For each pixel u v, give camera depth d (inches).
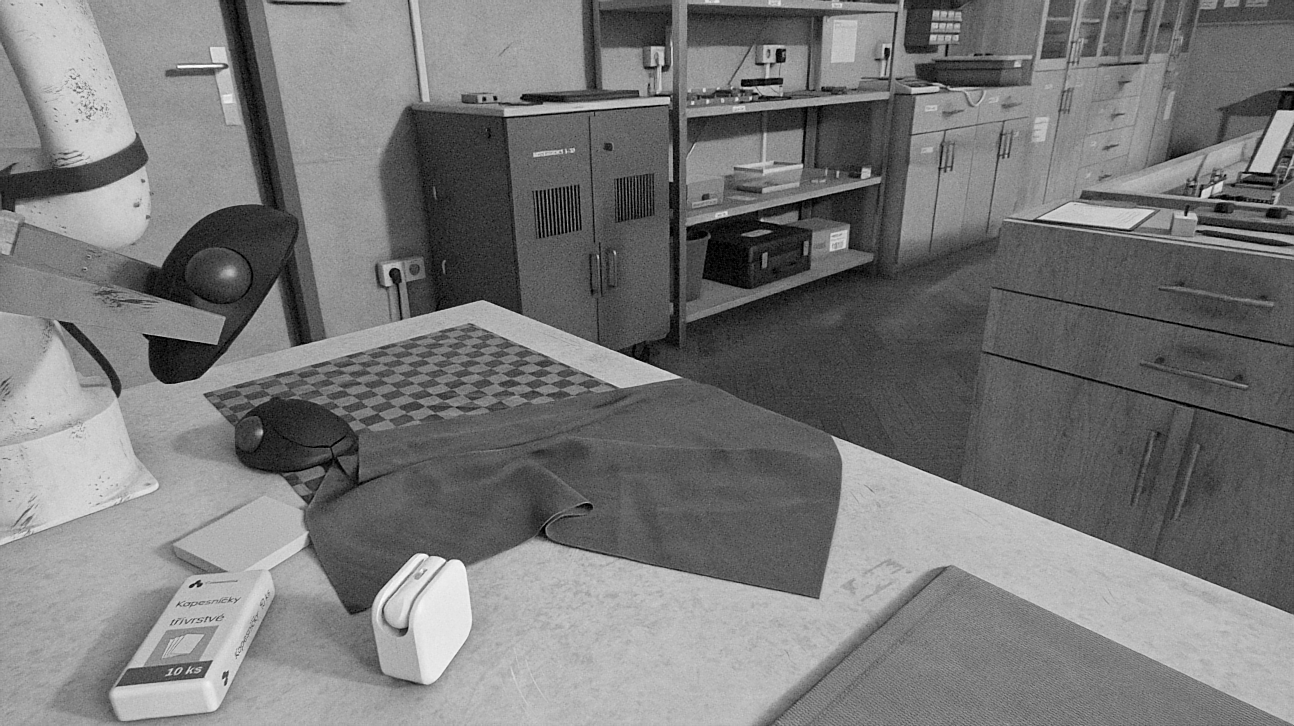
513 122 82.10
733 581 20.67
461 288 99.18
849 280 148.81
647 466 26.31
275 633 19.15
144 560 22.08
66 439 23.46
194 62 83.46
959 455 84.07
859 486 25.09
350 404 31.74
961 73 165.73
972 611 19.15
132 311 15.25
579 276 94.15
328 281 95.64
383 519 23.66
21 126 75.16
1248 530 50.21
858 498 24.42
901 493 24.65
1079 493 57.76
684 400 31.31
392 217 99.07
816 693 16.73
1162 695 16.58
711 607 19.75
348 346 38.28
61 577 21.41
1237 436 49.22
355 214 95.68
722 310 121.30
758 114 141.88
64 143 20.03
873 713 16.26
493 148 84.71
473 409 31.06
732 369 108.11
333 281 96.07
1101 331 53.51
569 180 89.20
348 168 93.55
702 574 20.93
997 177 166.41
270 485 25.85
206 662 16.96
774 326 124.71
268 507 23.76
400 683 17.54
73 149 20.18
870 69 162.17
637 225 98.44
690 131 131.20
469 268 96.16
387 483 24.11
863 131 144.94
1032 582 20.43
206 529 22.71
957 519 23.23
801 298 138.56
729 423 29.39
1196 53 269.94
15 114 74.62
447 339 38.86
